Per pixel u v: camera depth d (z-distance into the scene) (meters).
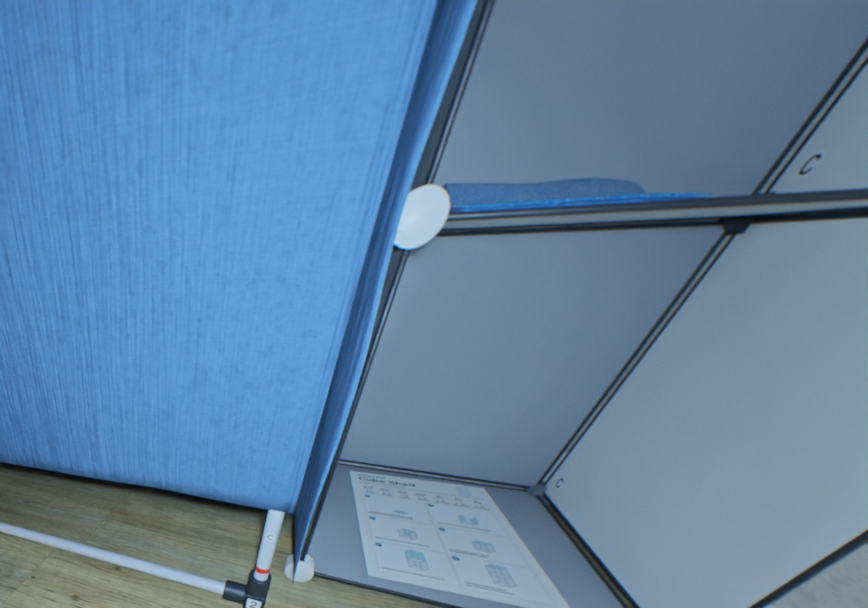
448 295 0.527
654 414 0.448
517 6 0.384
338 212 0.227
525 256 0.478
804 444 0.311
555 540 0.517
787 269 0.352
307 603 0.461
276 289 0.260
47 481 0.730
